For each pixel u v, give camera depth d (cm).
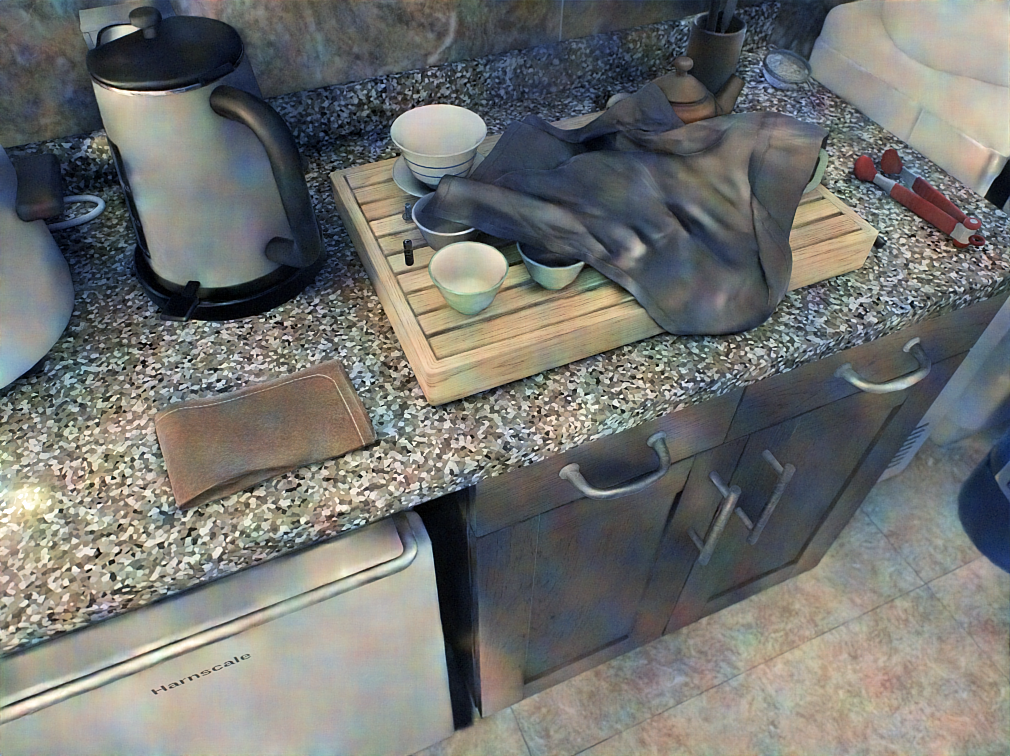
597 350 65.8
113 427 61.4
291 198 59.7
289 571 68.7
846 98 100.3
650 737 120.9
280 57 83.3
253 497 57.2
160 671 66.2
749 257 67.7
